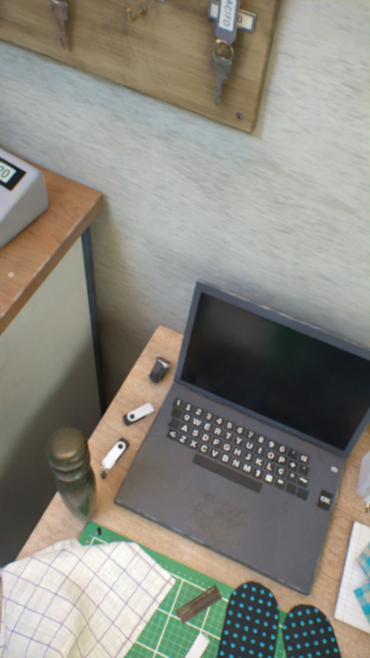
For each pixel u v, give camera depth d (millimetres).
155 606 820
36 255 801
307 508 904
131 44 654
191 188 800
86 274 1001
